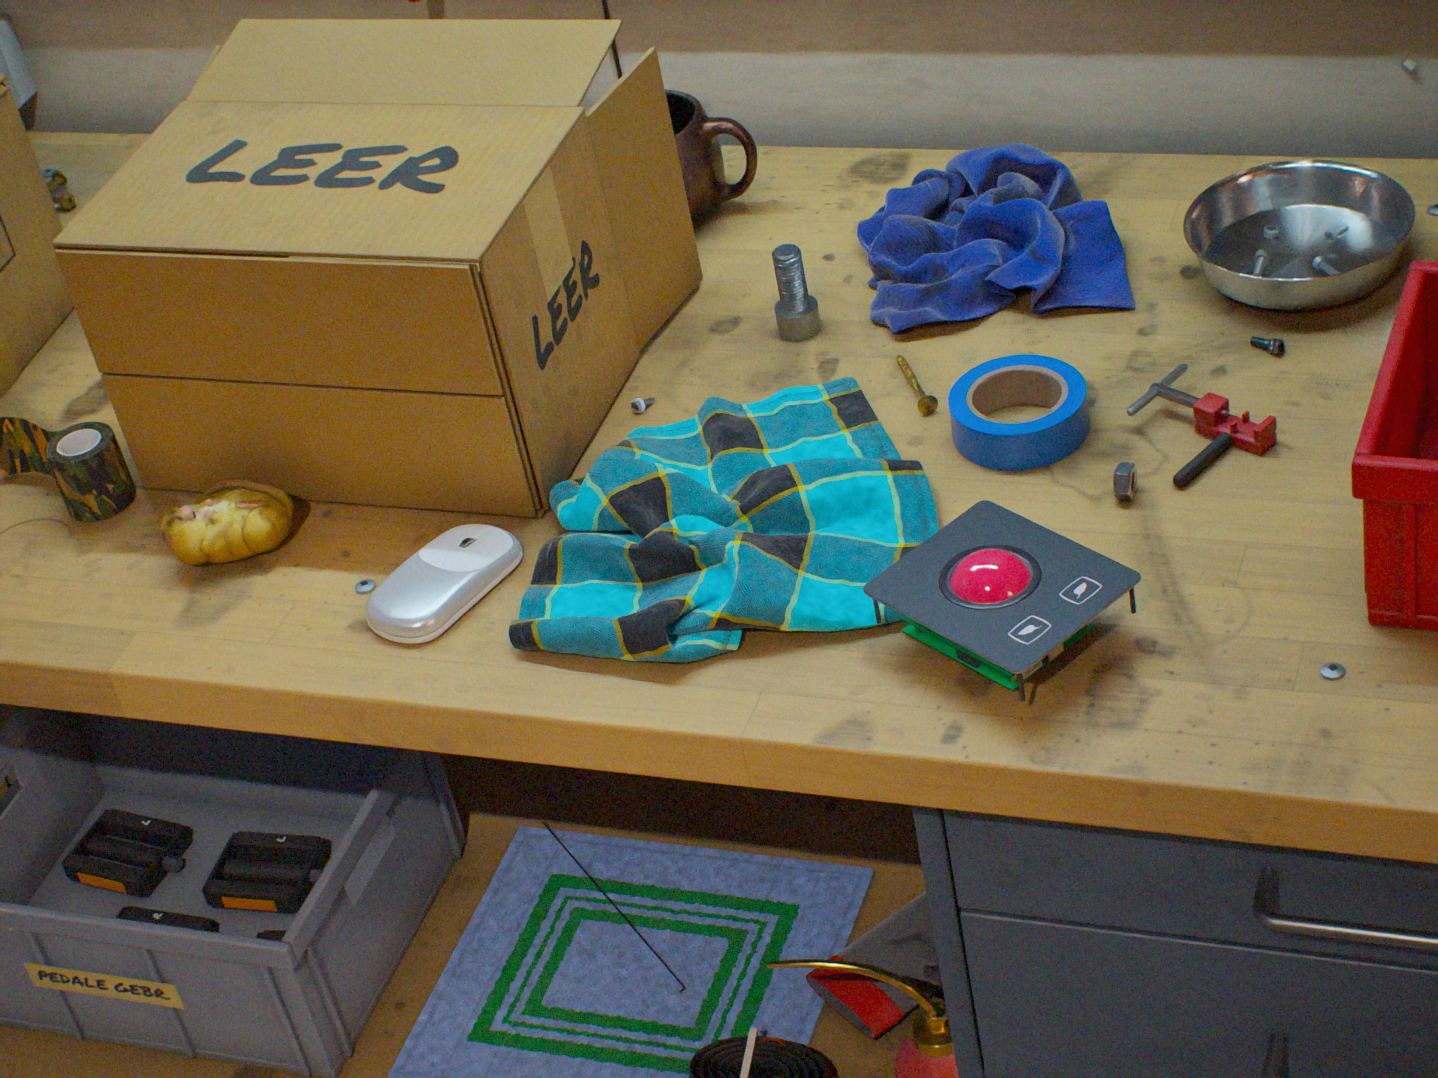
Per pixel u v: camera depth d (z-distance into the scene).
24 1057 2.280
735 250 1.889
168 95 2.192
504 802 2.436
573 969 2.247
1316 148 1.877
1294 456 1.590
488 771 2.474
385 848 2.254
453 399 1.620
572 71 1.705
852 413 1.696
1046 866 1.525
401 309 1.586
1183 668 1.456
